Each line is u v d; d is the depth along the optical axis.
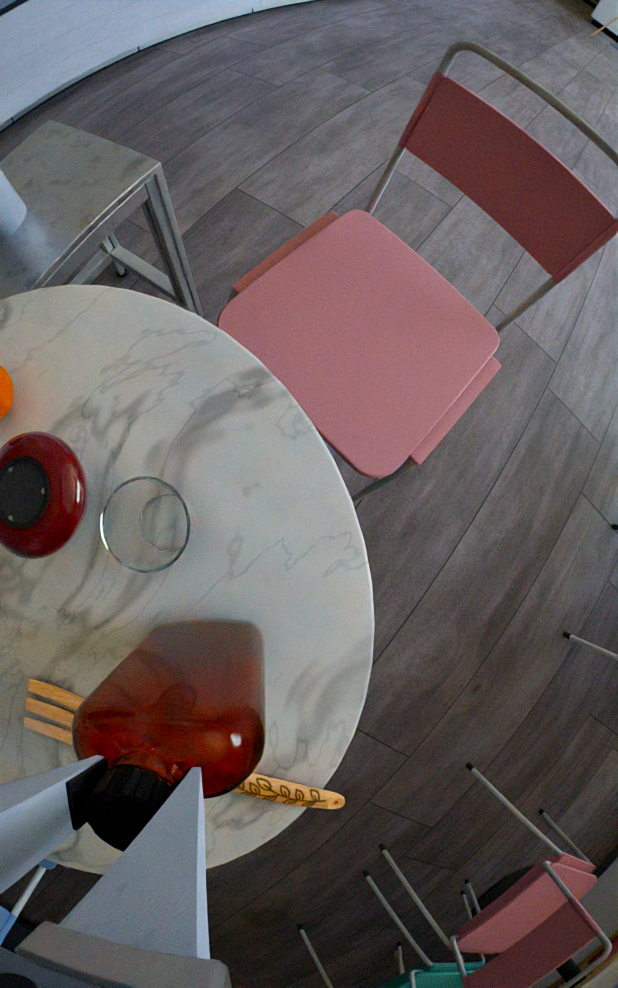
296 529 0.320
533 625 1.097
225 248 1.107
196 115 1.147
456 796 1.036
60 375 0.313
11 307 0.313
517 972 0.324
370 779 1.022
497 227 1.199
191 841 0.072
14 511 0.228
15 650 0.291
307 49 1.231
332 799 0.290
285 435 0.325
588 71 1.500
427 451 0.640
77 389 0.313
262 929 0.932
